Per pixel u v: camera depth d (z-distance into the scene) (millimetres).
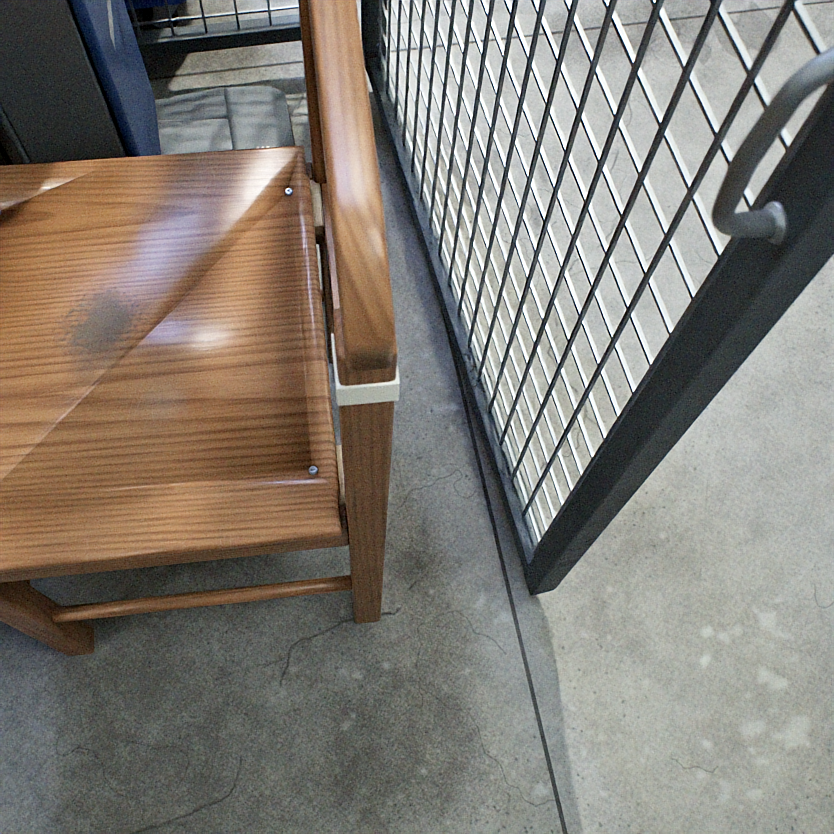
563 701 1210
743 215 454
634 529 1303
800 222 448
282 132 1432
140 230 928
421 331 1406
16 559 798
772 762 1194
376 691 1204
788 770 1191
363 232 469
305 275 917
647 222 1500
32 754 1156
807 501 1331
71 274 905
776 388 1398
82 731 1169
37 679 1190
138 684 1193
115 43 1074
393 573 1263
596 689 1218
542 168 1531
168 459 838
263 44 1497
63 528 810
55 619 1047
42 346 875
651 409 676
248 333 890
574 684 1219
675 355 616
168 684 1195
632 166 1541
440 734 1187
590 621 1251
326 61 500
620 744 1193
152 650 1210
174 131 1391
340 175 473
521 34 824
